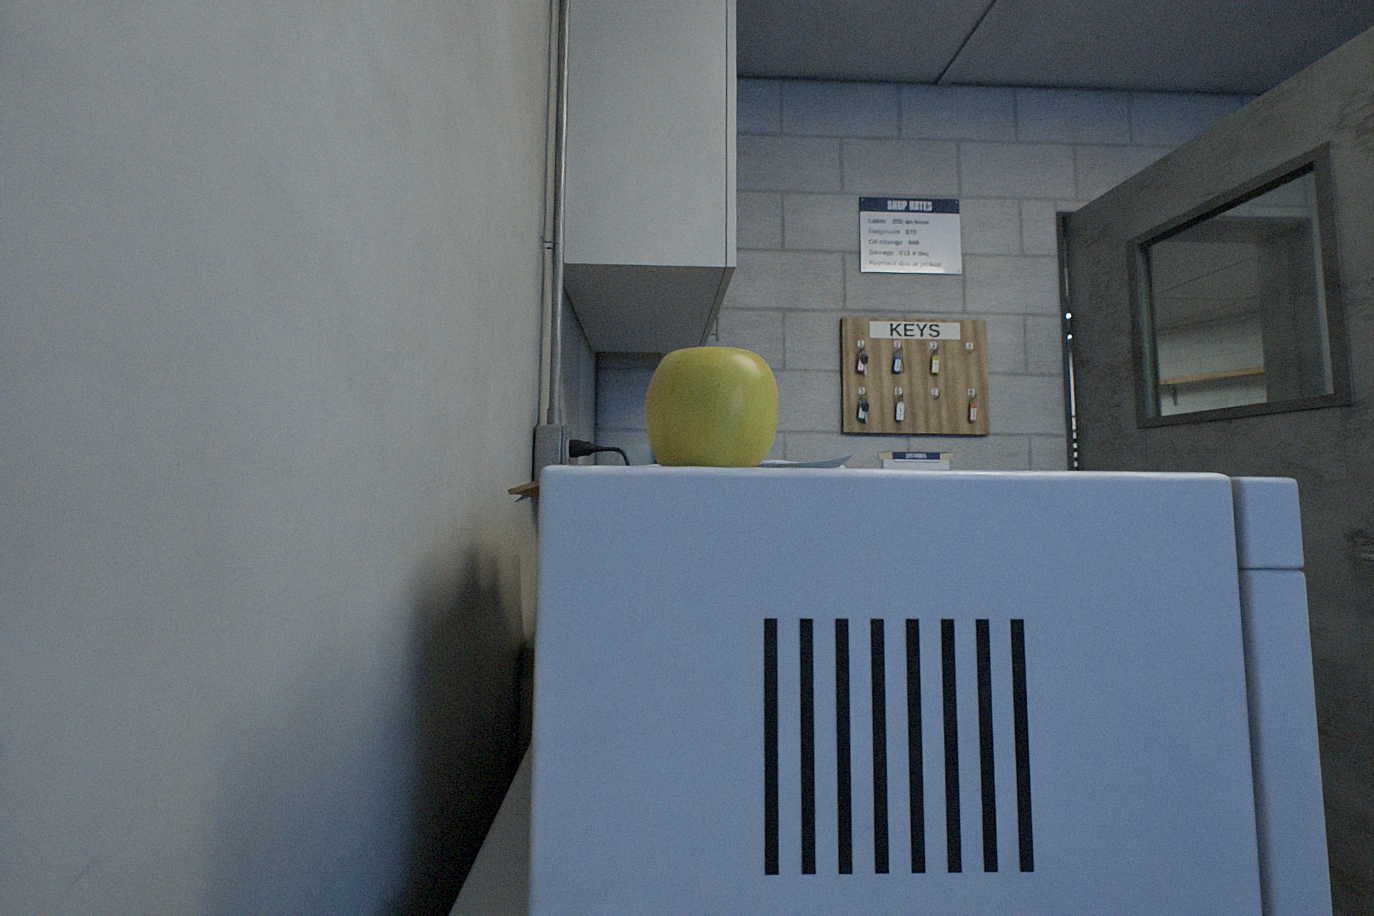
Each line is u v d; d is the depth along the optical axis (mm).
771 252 1683
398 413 367
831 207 1701
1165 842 224
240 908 230
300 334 264
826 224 1696
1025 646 228
